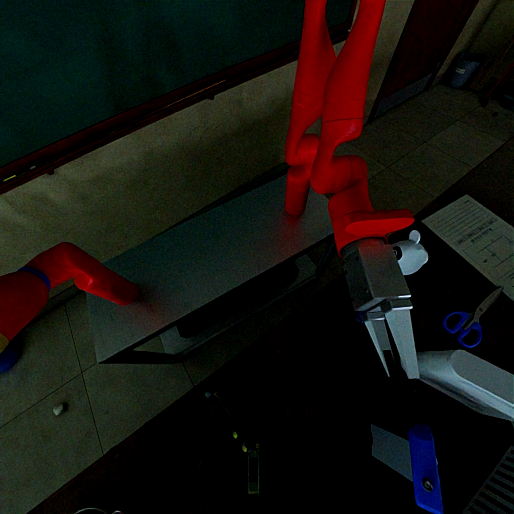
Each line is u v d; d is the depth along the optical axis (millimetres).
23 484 1087
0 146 798
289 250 830
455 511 343
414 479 287
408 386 432
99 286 628
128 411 1211
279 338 499
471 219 601
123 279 732
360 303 298
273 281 1251
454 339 465
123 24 761
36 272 468
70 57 744
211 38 947
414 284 530
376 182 1869
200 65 1000
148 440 426
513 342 451
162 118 1004
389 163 1967
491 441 380
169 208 1553
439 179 1830
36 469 1113
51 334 1463
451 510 344
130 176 1214
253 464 394
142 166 1213
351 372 454
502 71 2274
